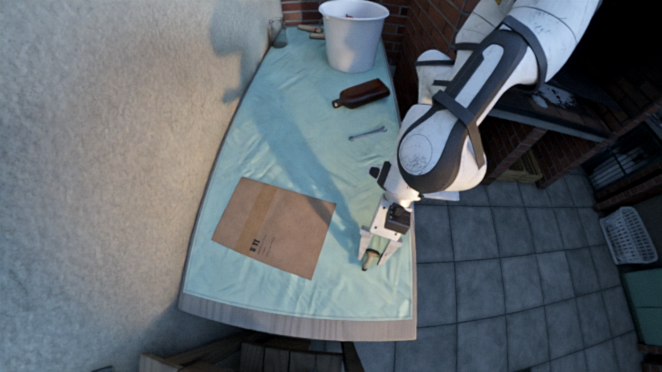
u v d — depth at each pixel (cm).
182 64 43.8
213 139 65.2
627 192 99.9
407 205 42.2
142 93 33.3
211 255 51.4
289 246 52.8
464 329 100.8
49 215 17.0
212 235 54.1
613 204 114.8
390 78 86.1
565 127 82.2
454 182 26.6
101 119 24.9
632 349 70.7
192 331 49.4
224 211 57.2
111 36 22.9
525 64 17.9
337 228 55.5
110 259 27.2
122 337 26.3
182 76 44.9
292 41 104.2
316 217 56.5
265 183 61.3
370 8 76.0
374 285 48.4
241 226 55.1
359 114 74.7
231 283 48.2
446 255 124.5
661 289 66.3
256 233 54.2
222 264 50.4
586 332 85.0
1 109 10.7
